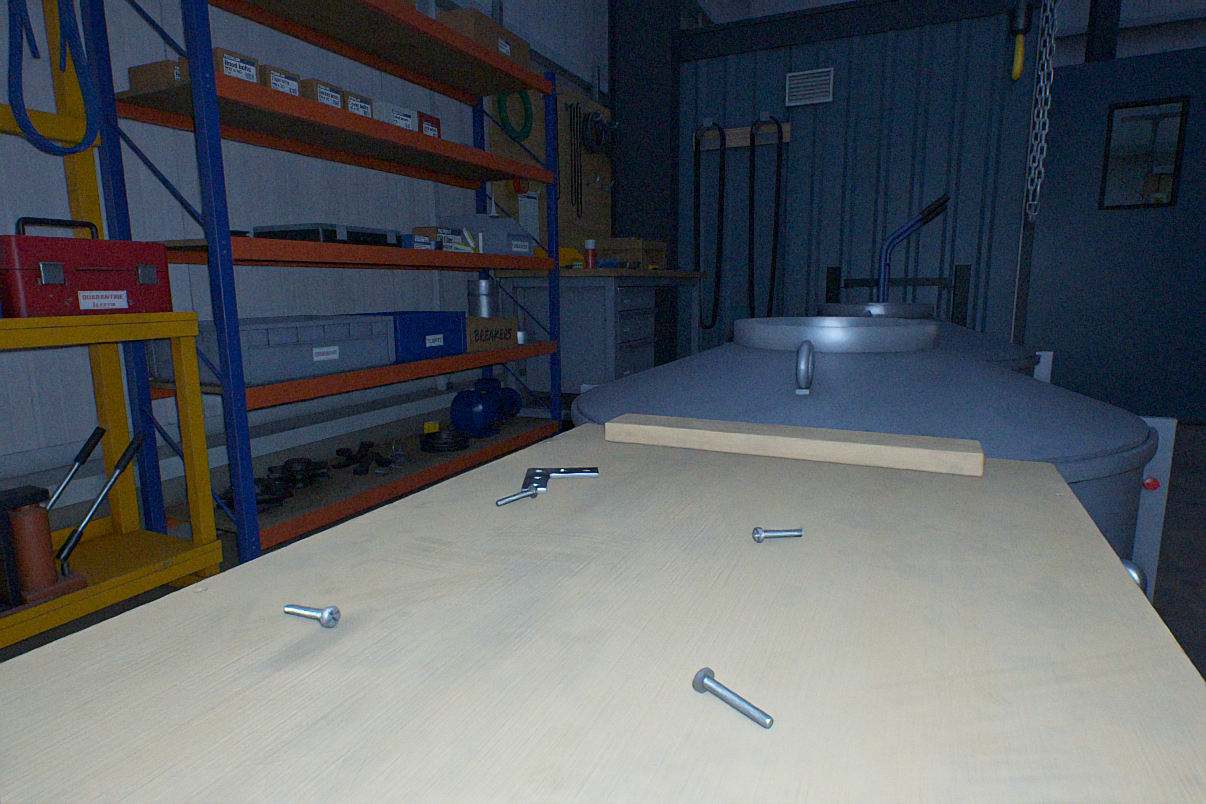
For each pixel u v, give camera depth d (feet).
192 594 1.171
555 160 10.643
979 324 13.771
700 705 0.851
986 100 13.172
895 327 3.467
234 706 0.856
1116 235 13.043
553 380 11.184
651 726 0.811
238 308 8.266
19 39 5.097
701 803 0.690
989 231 13.455
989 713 0.830
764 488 1.753
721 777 0.726
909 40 13.558
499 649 0.986
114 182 6.174
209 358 6.226
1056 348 13.790
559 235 13.563
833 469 1.928
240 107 6.447
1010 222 13.313
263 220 8.501
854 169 14.325
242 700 0.868
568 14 15.036
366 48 8.680
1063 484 1.768
